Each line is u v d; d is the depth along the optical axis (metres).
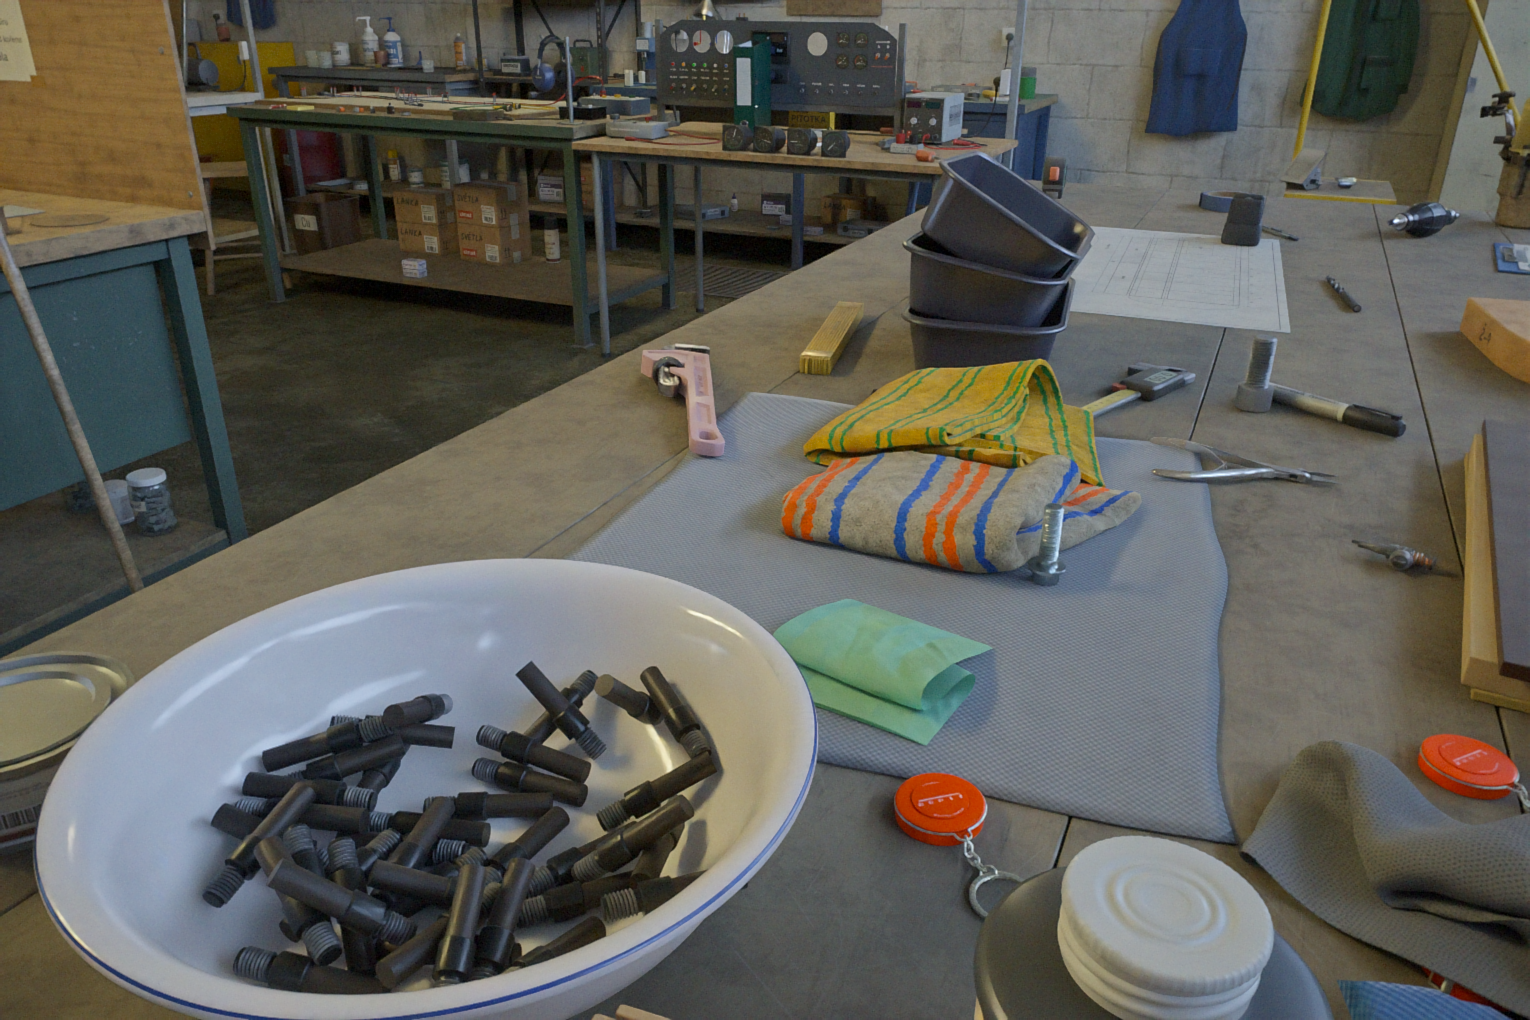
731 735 0.480
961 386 0.922
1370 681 0.599
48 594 2.206
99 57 2.214
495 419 0.963
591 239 6.478
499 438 0.921
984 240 1.005
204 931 0.402
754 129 3.718
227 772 0.466
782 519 0.745
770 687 0.461
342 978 0.378
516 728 0.532
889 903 0.447
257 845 0.405
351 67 6.733
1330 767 0.504
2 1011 0.395
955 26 5.688
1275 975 0.285
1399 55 4.863
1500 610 0.603
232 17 7.511
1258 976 0.266
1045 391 0.914
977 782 0.514
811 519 0.736
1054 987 0.281
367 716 0.496
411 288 5.324
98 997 0.401
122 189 2.327
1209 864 0.290
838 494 0.748
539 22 6.658
